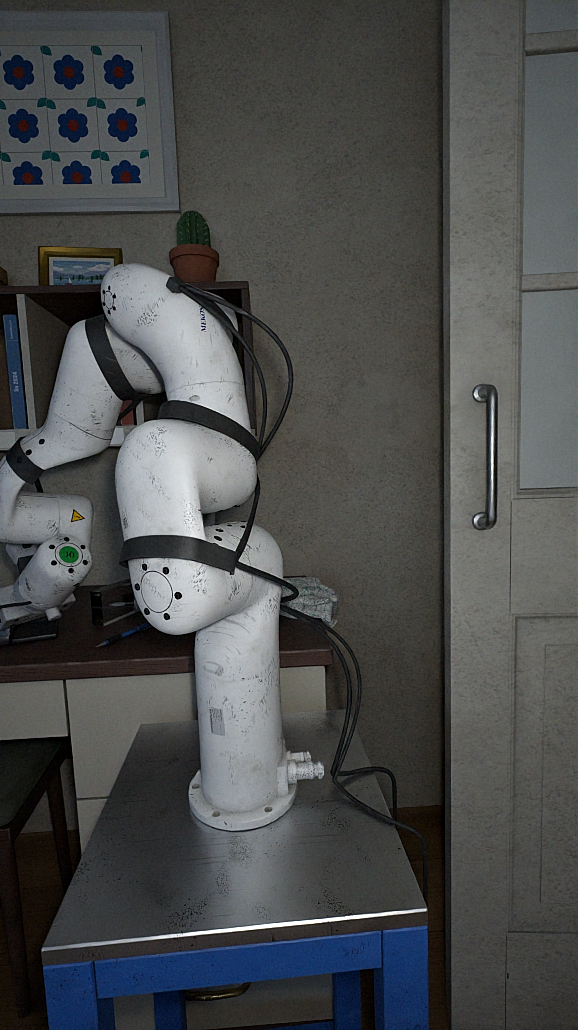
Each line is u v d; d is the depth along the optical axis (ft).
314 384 4.057
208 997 2.570
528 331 2.435
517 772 2.665
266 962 1.298
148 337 1.578
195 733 2.231
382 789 4.466
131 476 1.395
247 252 3.923
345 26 3.782
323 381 4.057
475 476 2.473
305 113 3.834
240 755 1.644
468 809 2.669
